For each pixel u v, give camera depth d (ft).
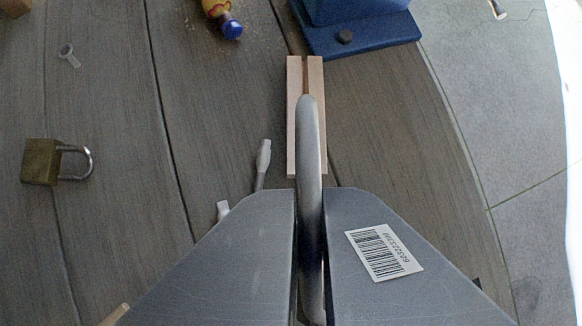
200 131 1.058
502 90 4.376
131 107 1.072
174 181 1.021
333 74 1.113
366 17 1.119
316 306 0.354
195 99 1.082
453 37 4.546
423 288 0.186
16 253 0.943
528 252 3.843
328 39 1.093
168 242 0.977
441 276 0.194
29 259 0.941
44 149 0.962
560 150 4.195
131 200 1.002
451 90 4.337
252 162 1.039
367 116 1.082
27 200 0.988
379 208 0.278
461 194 1.031
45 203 0.989
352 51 1.093
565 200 4.018
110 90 1.085
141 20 1.152
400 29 1.113
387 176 1.039
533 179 4.079
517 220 3.943
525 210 3.976
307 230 0.294
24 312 0.896
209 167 1.032
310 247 0.302
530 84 4.428
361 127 1.073
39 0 1.186
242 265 0.220
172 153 1.044
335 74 1.113
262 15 1.162
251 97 1.087
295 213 0.312
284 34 1.153
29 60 1.113
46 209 0.984
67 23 1.152
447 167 1.050
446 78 4.377
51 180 0.965
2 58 1.117
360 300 0.183
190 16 1.157
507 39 4.601
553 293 3.701
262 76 1.105
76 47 1.125
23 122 1.053
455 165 1.052
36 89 1.084
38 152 0.959
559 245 3.863
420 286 0.188
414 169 1.046
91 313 0.914
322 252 0.337
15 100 1.073
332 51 1.082
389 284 0.193
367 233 0.244
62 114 1.062
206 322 0.173
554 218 3.954
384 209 0.276
